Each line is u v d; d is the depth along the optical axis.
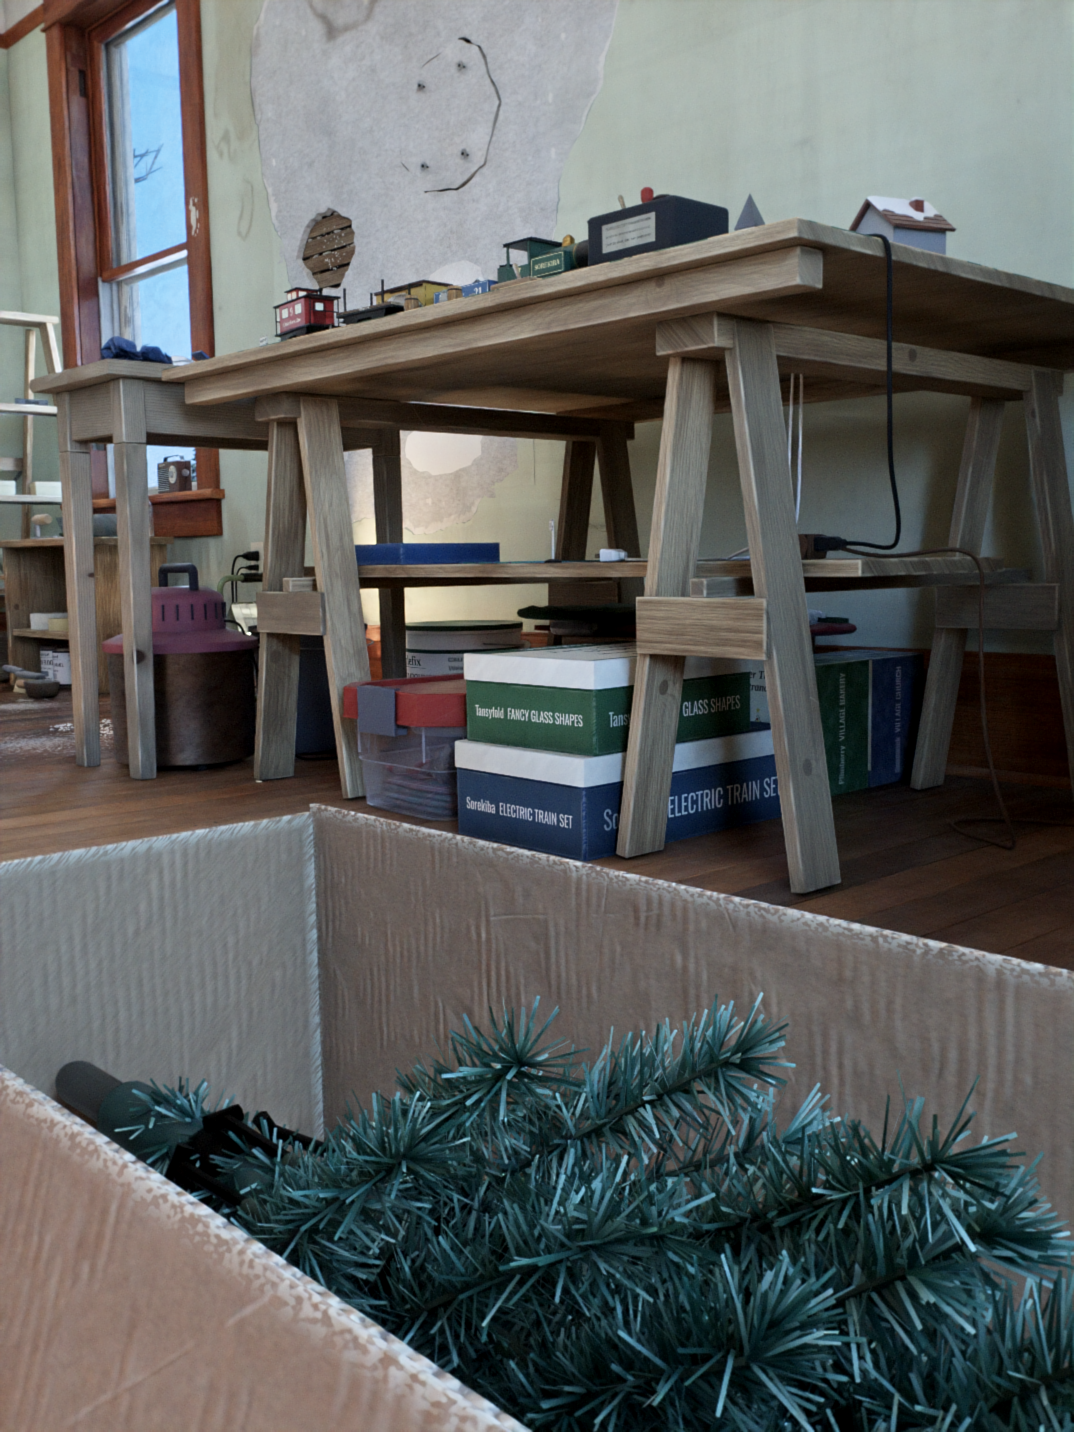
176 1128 0.603
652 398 2.611
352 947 0.779
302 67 3.570
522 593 3.107
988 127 2.178
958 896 1.486
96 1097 0.656
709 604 1.539
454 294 1.719
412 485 3.373
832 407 2.443
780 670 1.493
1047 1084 0.466
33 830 1.941
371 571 2.172
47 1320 0.337
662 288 1.465
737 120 2.544
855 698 2.141
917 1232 0.334
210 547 4.147
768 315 1.724
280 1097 0.796
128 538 2.324
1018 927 1.360
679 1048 0.594
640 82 2.712
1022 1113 0.474
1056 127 2.097
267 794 2.210
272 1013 0.788
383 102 3.327
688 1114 0.458
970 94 2.196
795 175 2.459
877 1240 0.341
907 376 1.758
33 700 3.819
